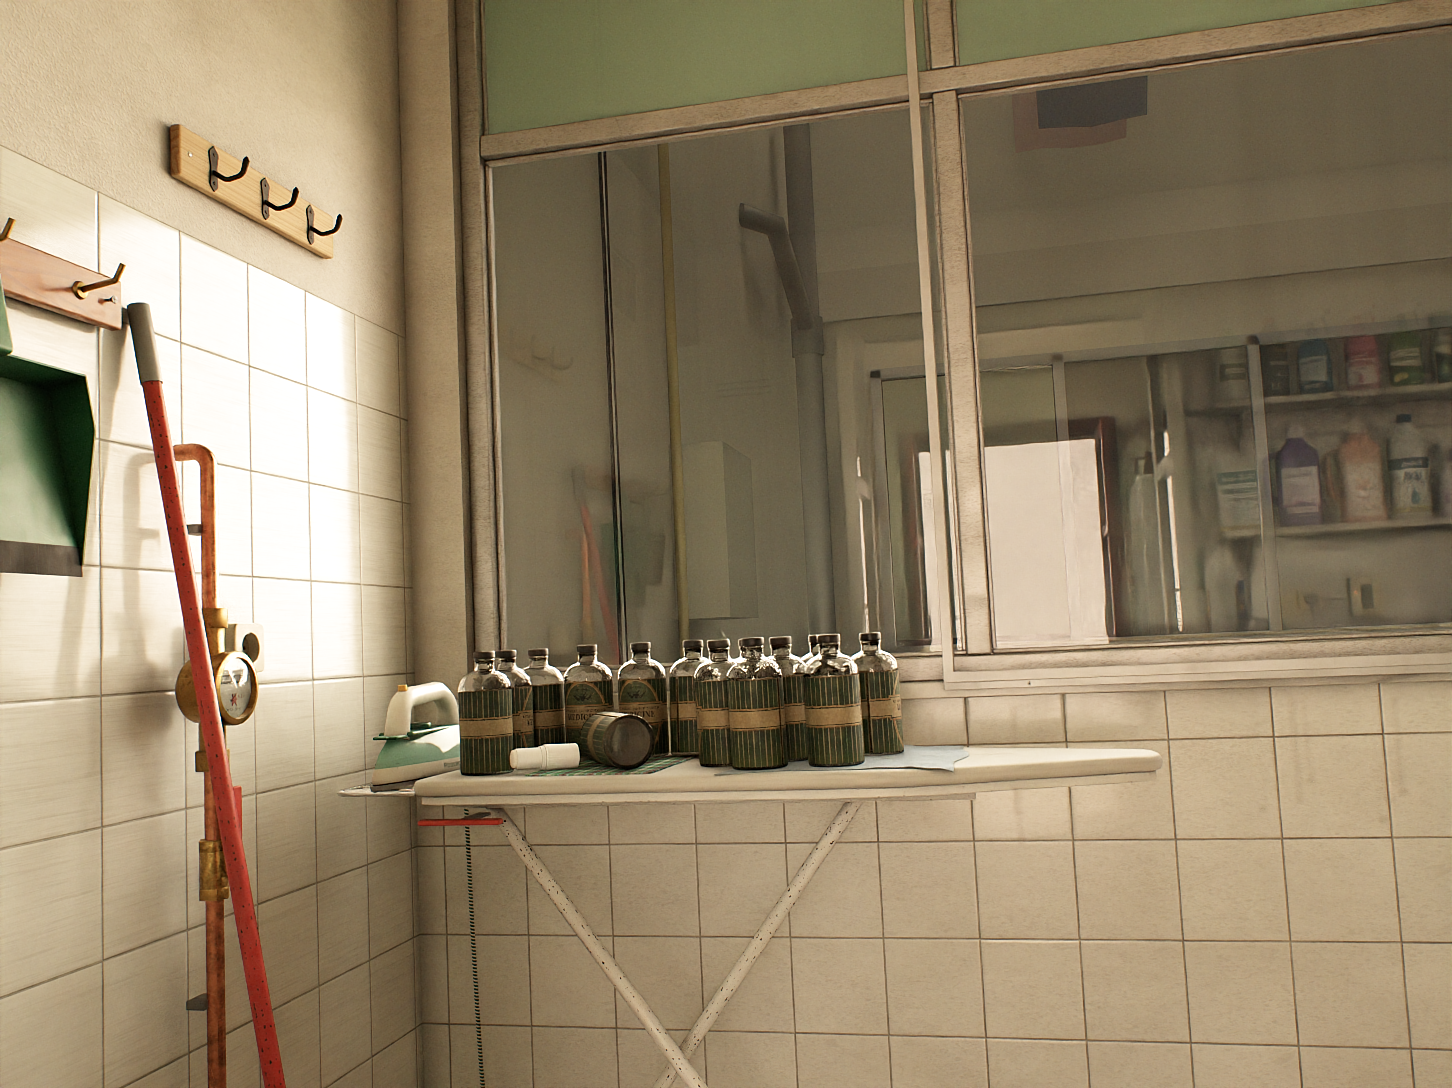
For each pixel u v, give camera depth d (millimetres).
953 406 2050
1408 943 1811
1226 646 1929
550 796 1669
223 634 1560
